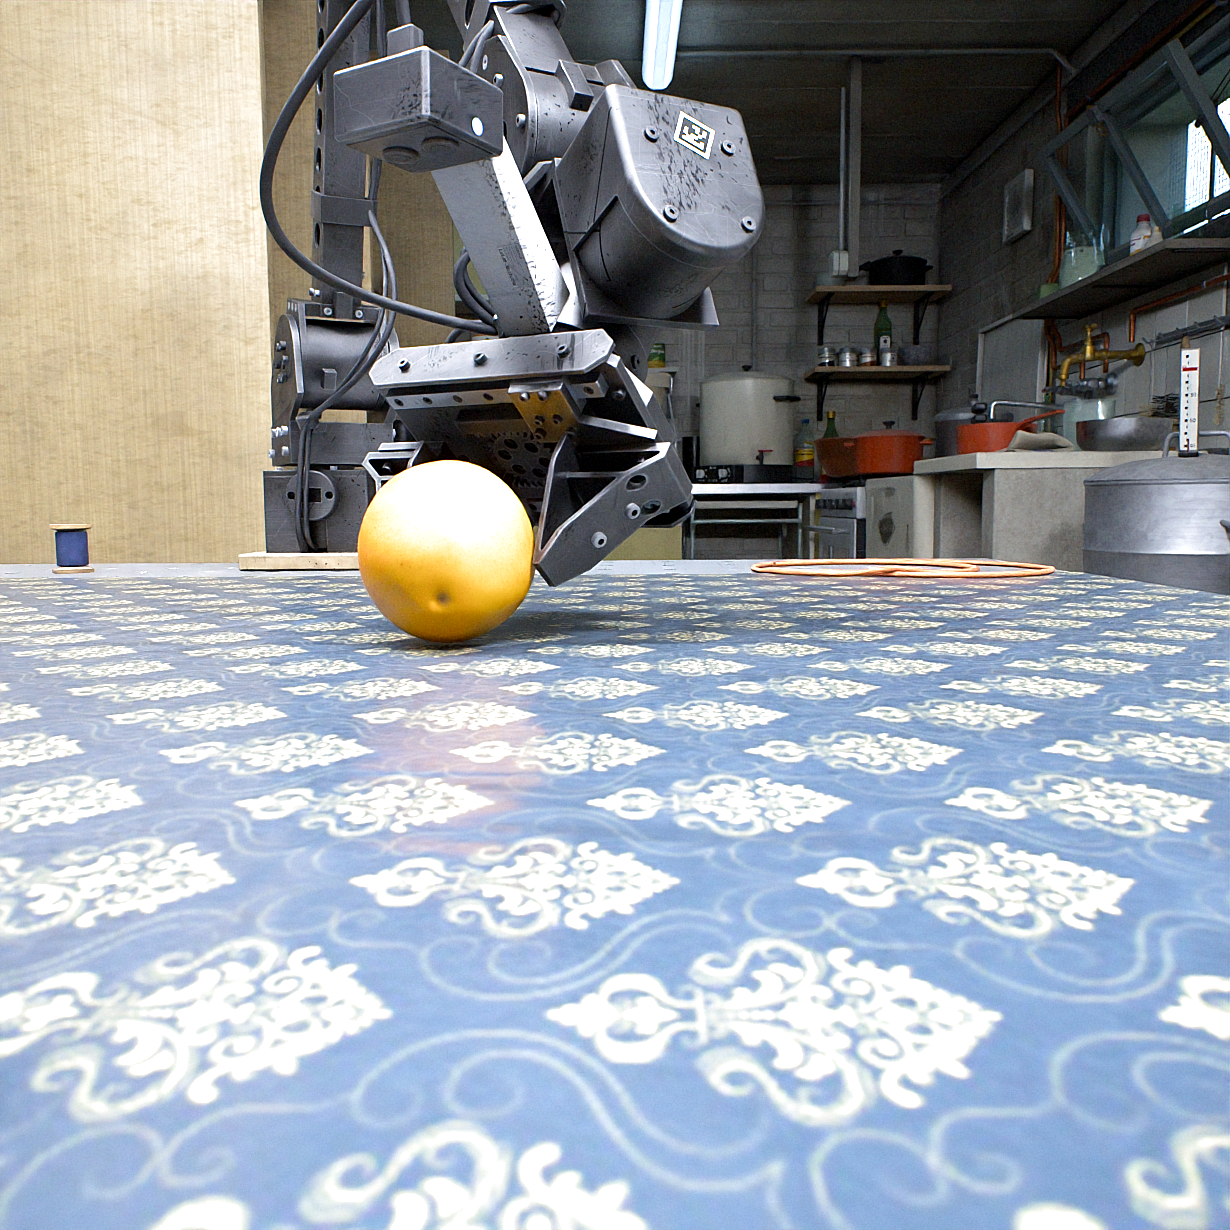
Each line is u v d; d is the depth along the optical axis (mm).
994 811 177
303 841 164
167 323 1270
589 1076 96
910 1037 103
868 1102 92
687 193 393
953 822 171
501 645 388
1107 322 2989
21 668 341
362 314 838
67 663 352
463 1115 90
